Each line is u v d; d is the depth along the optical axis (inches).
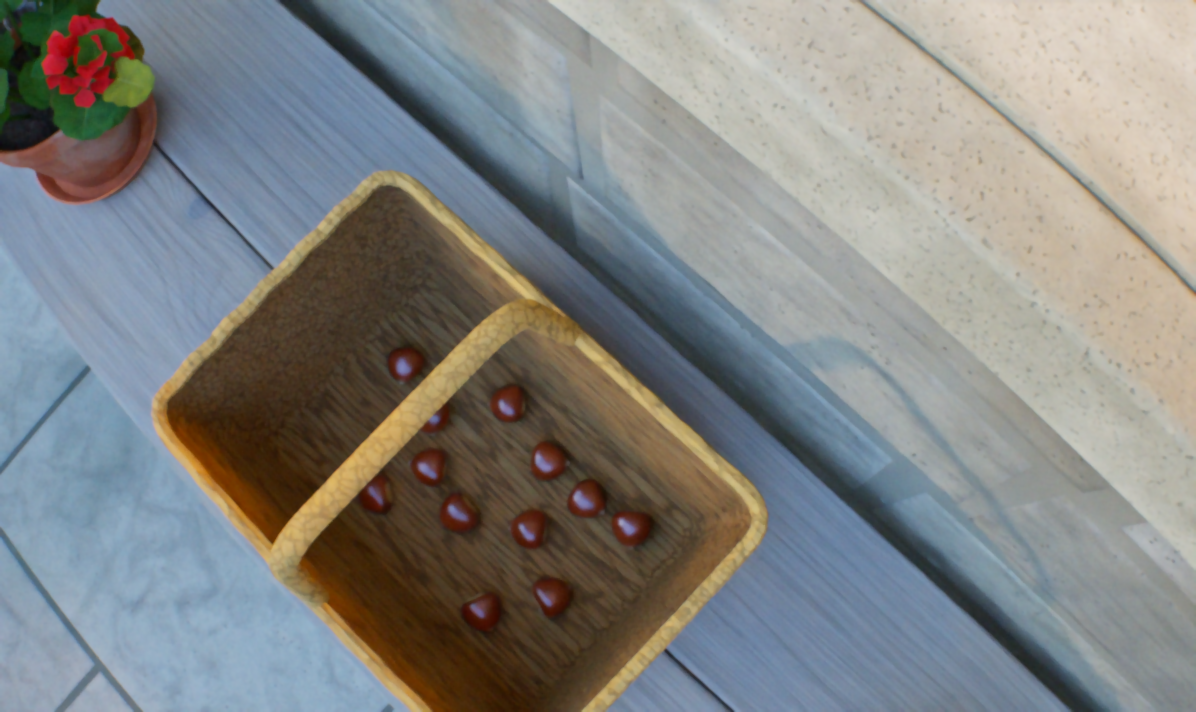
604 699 22.67
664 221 25.64
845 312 21.13
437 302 31.10
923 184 11.24
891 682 28.21
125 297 31.84
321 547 26.63
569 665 28.27
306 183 32.58
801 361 26.10
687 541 28.96
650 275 30.81
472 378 30.49
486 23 23.40
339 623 23.37
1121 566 19.43
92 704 45.54
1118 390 10.83
